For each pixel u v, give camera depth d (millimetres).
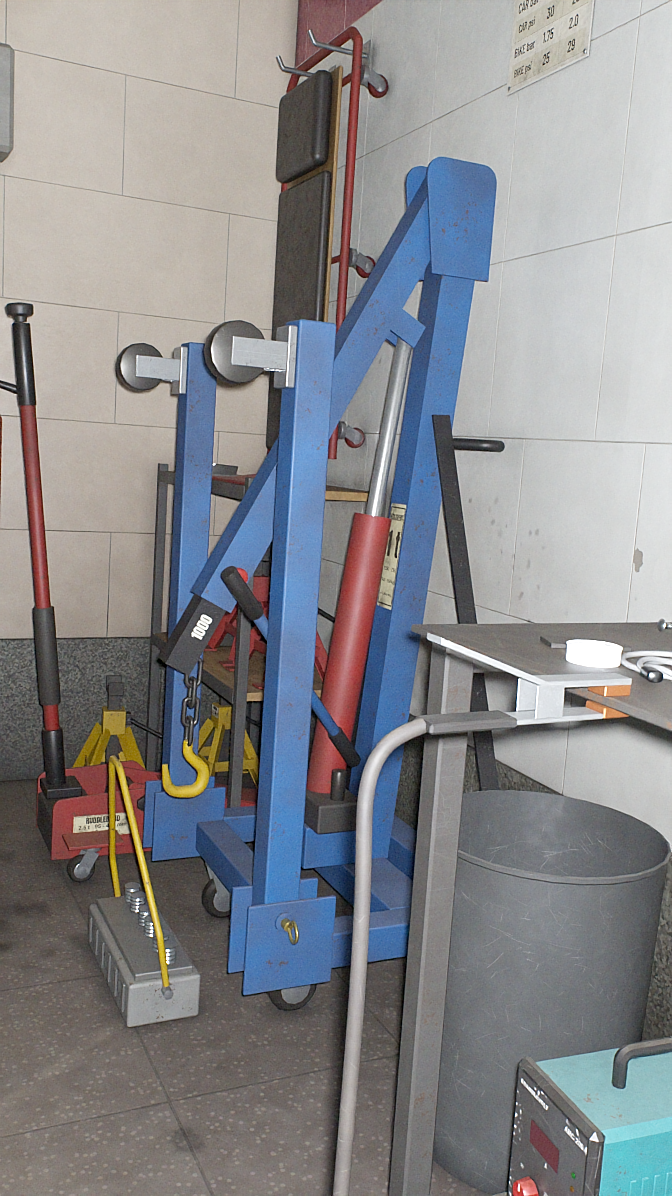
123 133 2840
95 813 2385
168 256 2937
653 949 1472
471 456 2153
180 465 2118
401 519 2012
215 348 1529
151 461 3004
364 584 1984
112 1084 1630
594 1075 1100
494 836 1690
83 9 2755
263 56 2963
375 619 2075
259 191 3015
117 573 3012
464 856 1406
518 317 2005
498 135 2071
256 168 3001
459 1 2205
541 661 959
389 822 2086
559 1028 1391
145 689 3091
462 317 1982
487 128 2106
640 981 1440
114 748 2900
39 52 2727
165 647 1894
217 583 1865
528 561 1972
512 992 1392
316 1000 1910
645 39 1696
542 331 1936
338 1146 780
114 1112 1564
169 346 2975
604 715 832
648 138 1687
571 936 1369
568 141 1871
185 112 2898
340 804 1962
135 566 3031
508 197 2038
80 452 2919
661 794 1652
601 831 1649
